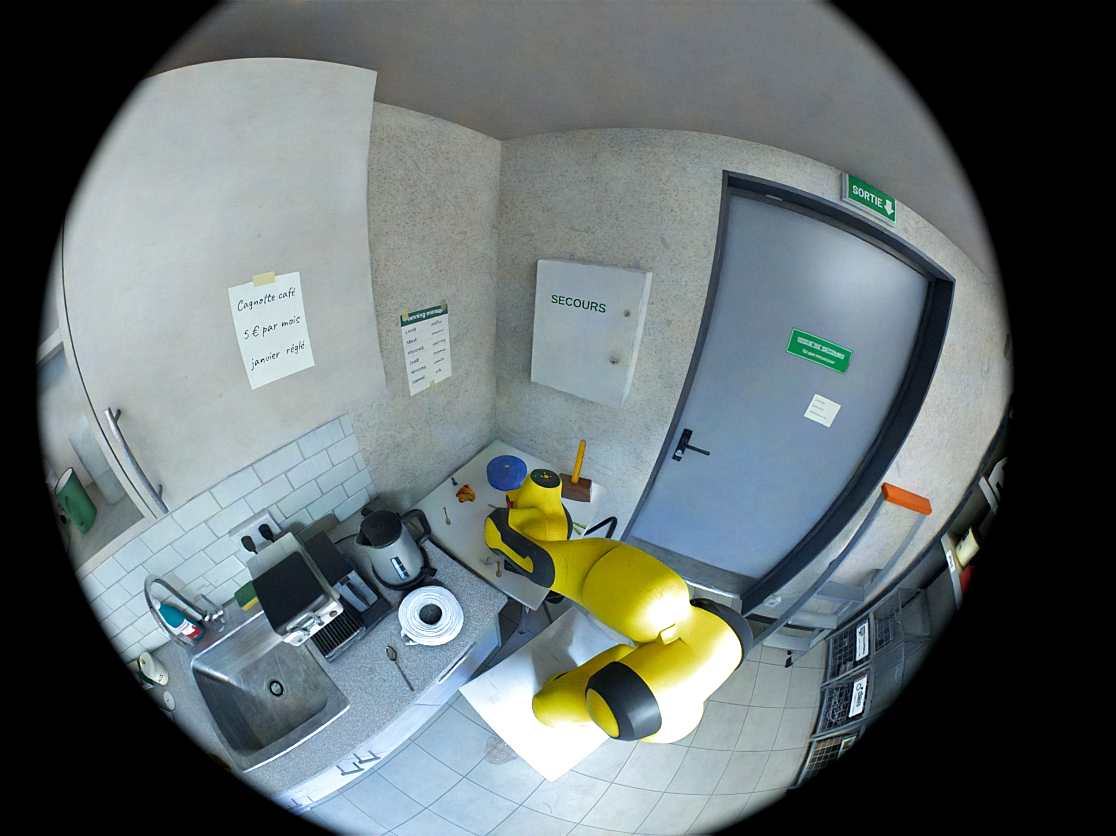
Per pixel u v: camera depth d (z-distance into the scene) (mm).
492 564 885
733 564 1172
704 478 1140
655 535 1419
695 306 805
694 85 334
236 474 472
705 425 1063
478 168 881
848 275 526
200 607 290
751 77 219
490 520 516
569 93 502
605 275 794
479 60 357
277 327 314
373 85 261
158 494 147
